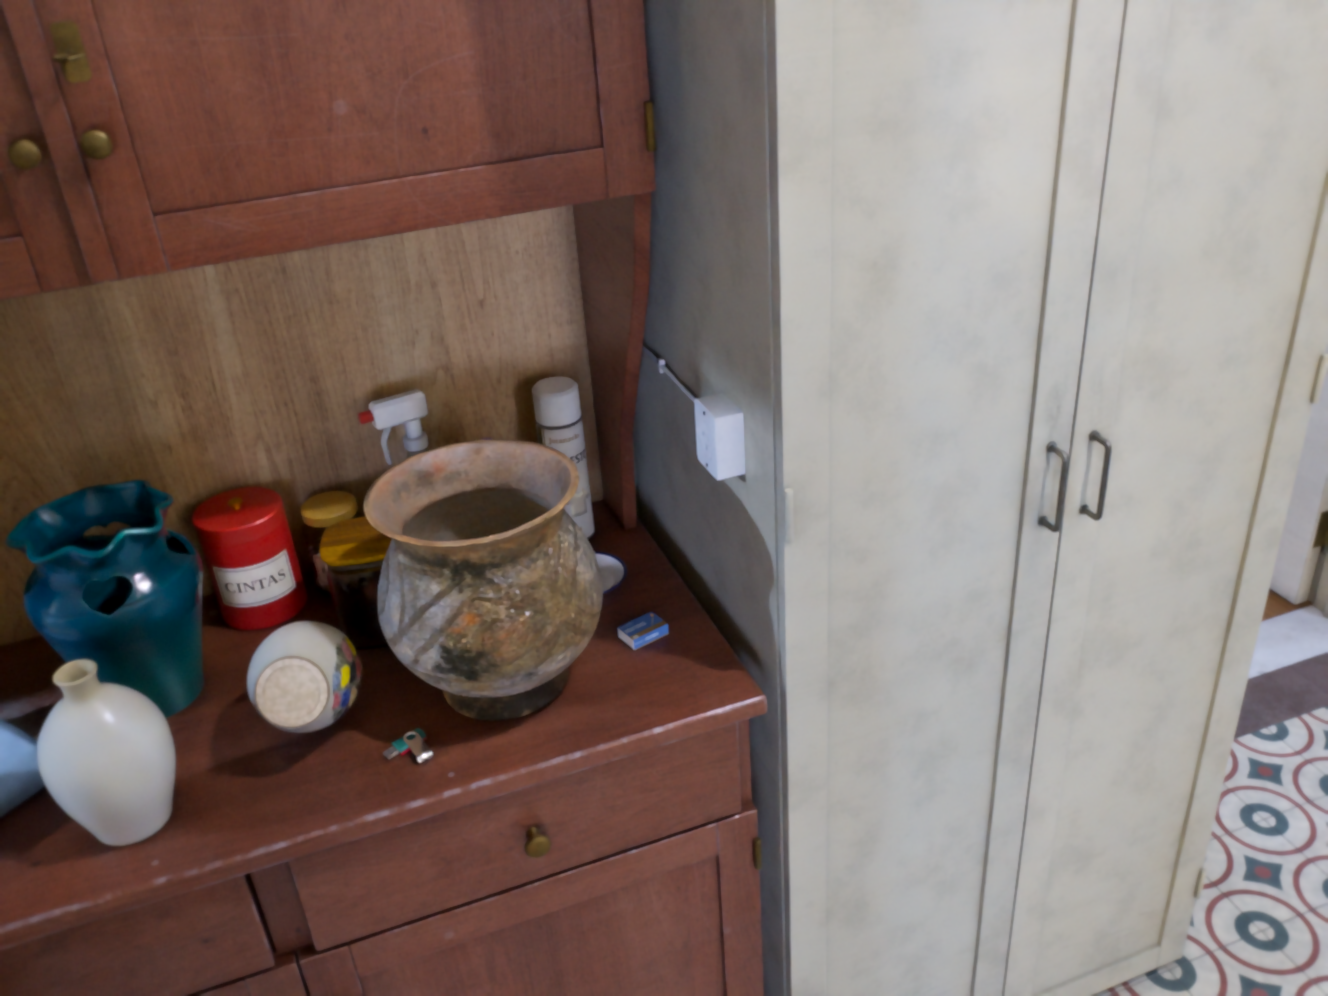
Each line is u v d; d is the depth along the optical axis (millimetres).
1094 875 1808
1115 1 1116
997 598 1446
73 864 1195
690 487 1545
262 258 1434
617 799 1360
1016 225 1202
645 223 1316
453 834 1294
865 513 1306
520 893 1373
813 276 1135
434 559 1215
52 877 1182
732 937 1550
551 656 1268
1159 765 1736
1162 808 1791
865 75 1067
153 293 1408
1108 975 1949
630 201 1305
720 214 1225
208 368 1471
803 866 1536
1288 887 2139
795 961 1623
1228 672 1679
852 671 1413
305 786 1273
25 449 1437
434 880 1315
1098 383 1333
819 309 1155
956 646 1459
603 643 1461
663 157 1348
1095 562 1480
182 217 1113
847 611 1365
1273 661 2685
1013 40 1104
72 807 1156
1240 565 1589
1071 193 1200
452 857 1309
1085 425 1356
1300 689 2598
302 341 1498
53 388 1416
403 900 1312
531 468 1351
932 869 1652
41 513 1332
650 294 1513
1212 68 1200
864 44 1053
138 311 1411
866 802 1534
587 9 1166
